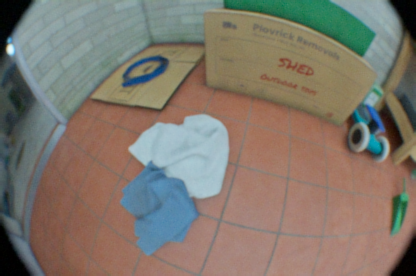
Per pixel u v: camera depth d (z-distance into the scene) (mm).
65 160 361
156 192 293
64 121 457
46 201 250
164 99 477
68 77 404
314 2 178
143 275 198
